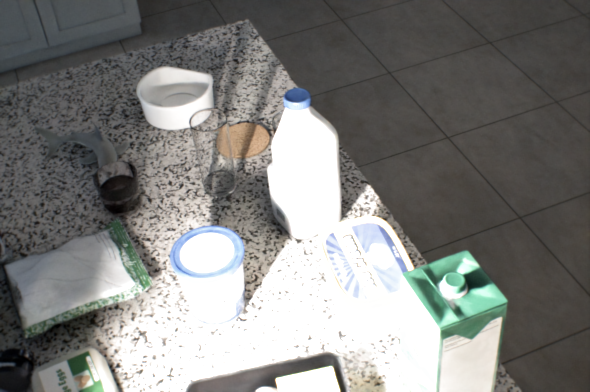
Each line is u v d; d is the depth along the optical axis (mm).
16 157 1591
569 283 2452
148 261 1365
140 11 3797
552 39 3391
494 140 2952
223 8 3761
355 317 1177
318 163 1279
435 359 983
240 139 1571
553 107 3065
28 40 3383
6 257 1391
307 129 1253
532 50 3343
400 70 3306
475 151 2916
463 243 2600
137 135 1614
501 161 2868
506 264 2524
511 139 2949
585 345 2288
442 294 976
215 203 1456
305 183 1291
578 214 2656
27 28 3353
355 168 1497
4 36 3340
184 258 1199
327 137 1267
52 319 1233
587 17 3493
